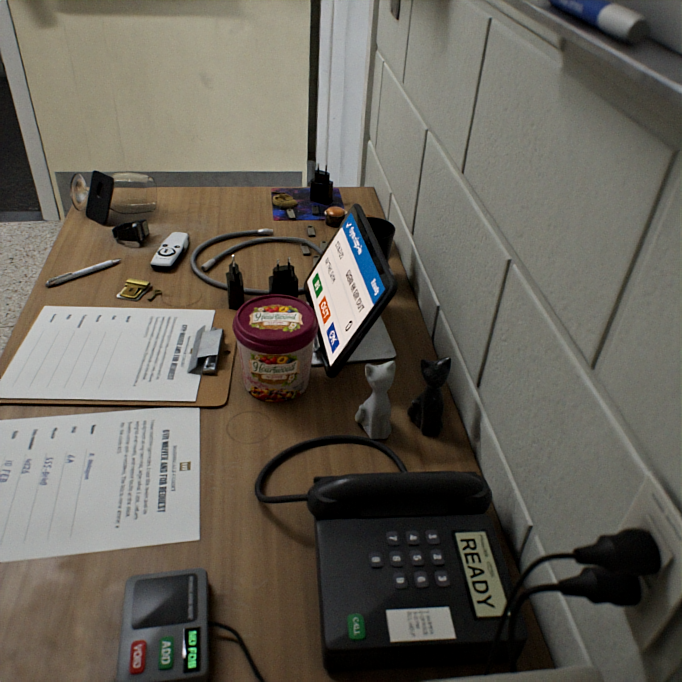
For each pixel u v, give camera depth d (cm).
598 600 44.7
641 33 39.3
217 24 230.7
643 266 45.6
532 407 65.0
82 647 60.1
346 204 137.7
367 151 154.0
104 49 231.3
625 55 37.9
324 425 84.7
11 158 330.4
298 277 113.4
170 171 262.3
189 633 59.2
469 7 79.9
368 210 135.9
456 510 70.6
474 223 80.4
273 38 235.9
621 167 47.9
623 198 47.7
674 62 37.1
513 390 69.8
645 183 45.0
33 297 104.6
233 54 237.6
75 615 62.5
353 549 64.7
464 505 69.3
